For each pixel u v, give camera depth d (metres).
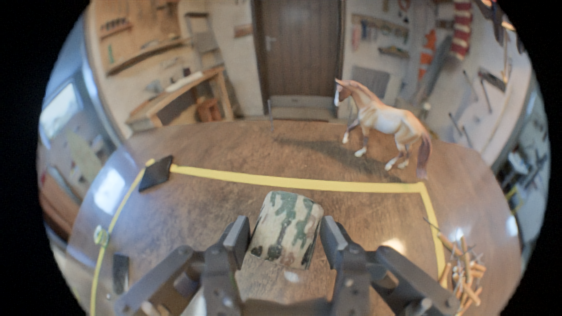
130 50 0.387
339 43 1.321
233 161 0.309
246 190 0.255
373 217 0.205
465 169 0.244
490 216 0.117
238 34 1.249
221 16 1.062
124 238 0.147
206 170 0.292
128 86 0.512
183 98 1.163
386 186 0.244
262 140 0.356
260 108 1.999
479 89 0.305
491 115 0.253
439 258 0.125
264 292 0.137
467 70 0.383
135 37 0.368
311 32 1.392
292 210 0.099
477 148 0.405
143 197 0.232
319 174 0.275
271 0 1.095
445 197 0.202
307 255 0.089
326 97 2.029
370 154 0.307
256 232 0.096
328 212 0.219
